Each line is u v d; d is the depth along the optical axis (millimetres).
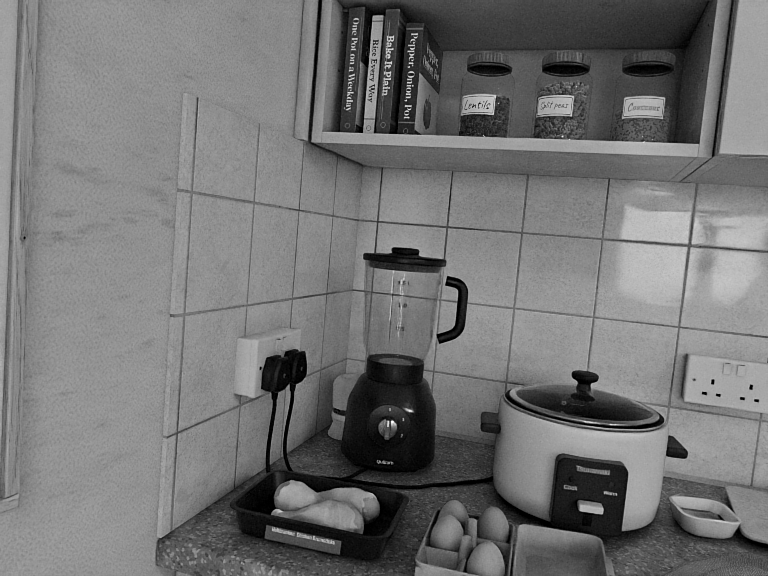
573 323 1186
